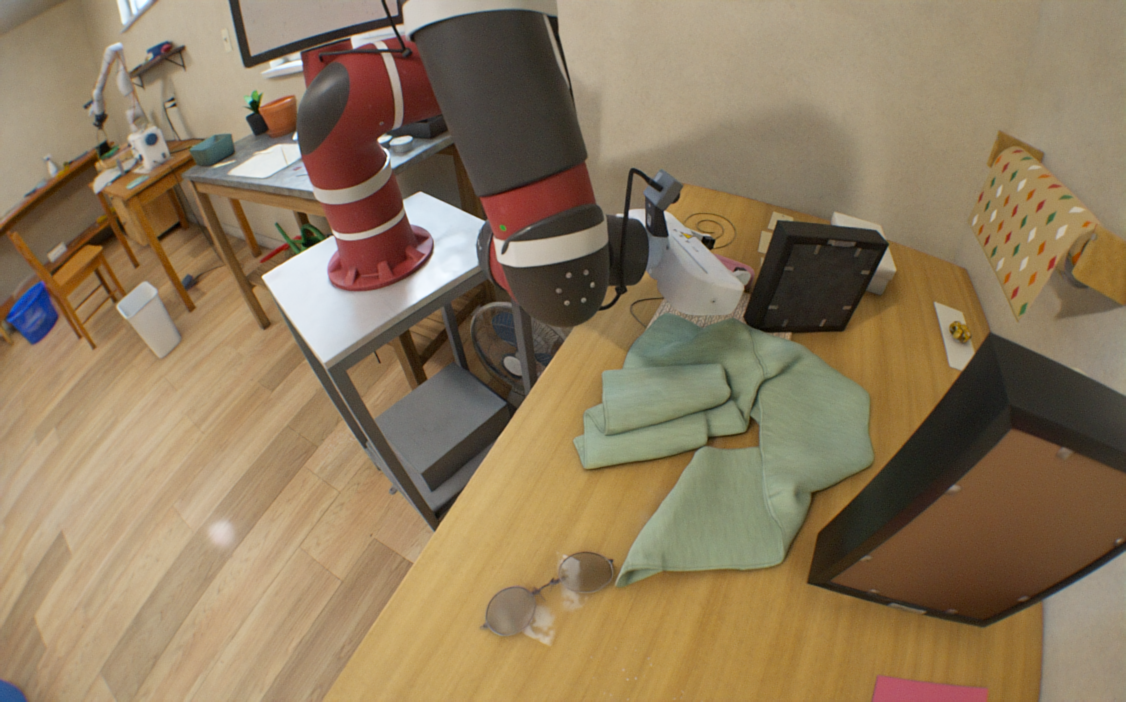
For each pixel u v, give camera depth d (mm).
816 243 481
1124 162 256
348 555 1056
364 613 942
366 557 1057
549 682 302
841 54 685
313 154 531
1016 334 517
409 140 991
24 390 1371
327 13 458
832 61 704
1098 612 183
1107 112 275
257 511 1120
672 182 453
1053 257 336
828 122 792
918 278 701
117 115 2310
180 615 826
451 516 415
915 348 570
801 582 354
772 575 362
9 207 1622
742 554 375
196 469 1199
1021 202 417
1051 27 369
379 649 313
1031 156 425
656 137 996
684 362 535
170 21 1326
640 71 900
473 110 254
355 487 1212
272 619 887
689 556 373
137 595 825
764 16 705
